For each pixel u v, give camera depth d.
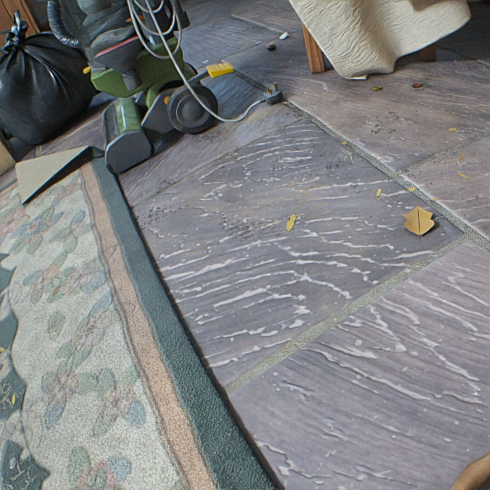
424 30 0.934
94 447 0.501
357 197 0.755
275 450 0.522
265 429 0.536
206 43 1.301
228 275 0.664
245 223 0.726
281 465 0.513
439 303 0.633
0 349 0.582
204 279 0.661
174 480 0.485
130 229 0.718
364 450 0.524
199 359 0.575
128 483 0.480
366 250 0.687
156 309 0.616
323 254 0.682
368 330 0.610
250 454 0.507
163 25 0.708
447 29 0.915
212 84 1.067
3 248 0.724
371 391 0.564
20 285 0.660
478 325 0.615
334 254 0.682
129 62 0.674
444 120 0.895
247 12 1.499
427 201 0.751
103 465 0.490
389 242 0.695
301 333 0.610
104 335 0.593
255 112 0.946
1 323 0.613
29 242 0.725
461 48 1.138
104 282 0.650
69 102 0.943
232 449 0.508
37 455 0.491
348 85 1.002
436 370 0.579
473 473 0.476
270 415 0.545
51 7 0.567
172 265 0.679
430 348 0.596
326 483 0.503
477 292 0.645
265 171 0.806
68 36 0.649
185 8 1.714
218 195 0.771
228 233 0.714
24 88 0.792
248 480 0.489
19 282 0.664
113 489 0.475
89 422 0.519
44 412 0.525
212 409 0.533
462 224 0.721
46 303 0.632
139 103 0.905
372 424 0.541
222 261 0.680
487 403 0.556
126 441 0.508
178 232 0.722
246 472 0.494
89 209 0.764
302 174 0.795
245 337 0.605
